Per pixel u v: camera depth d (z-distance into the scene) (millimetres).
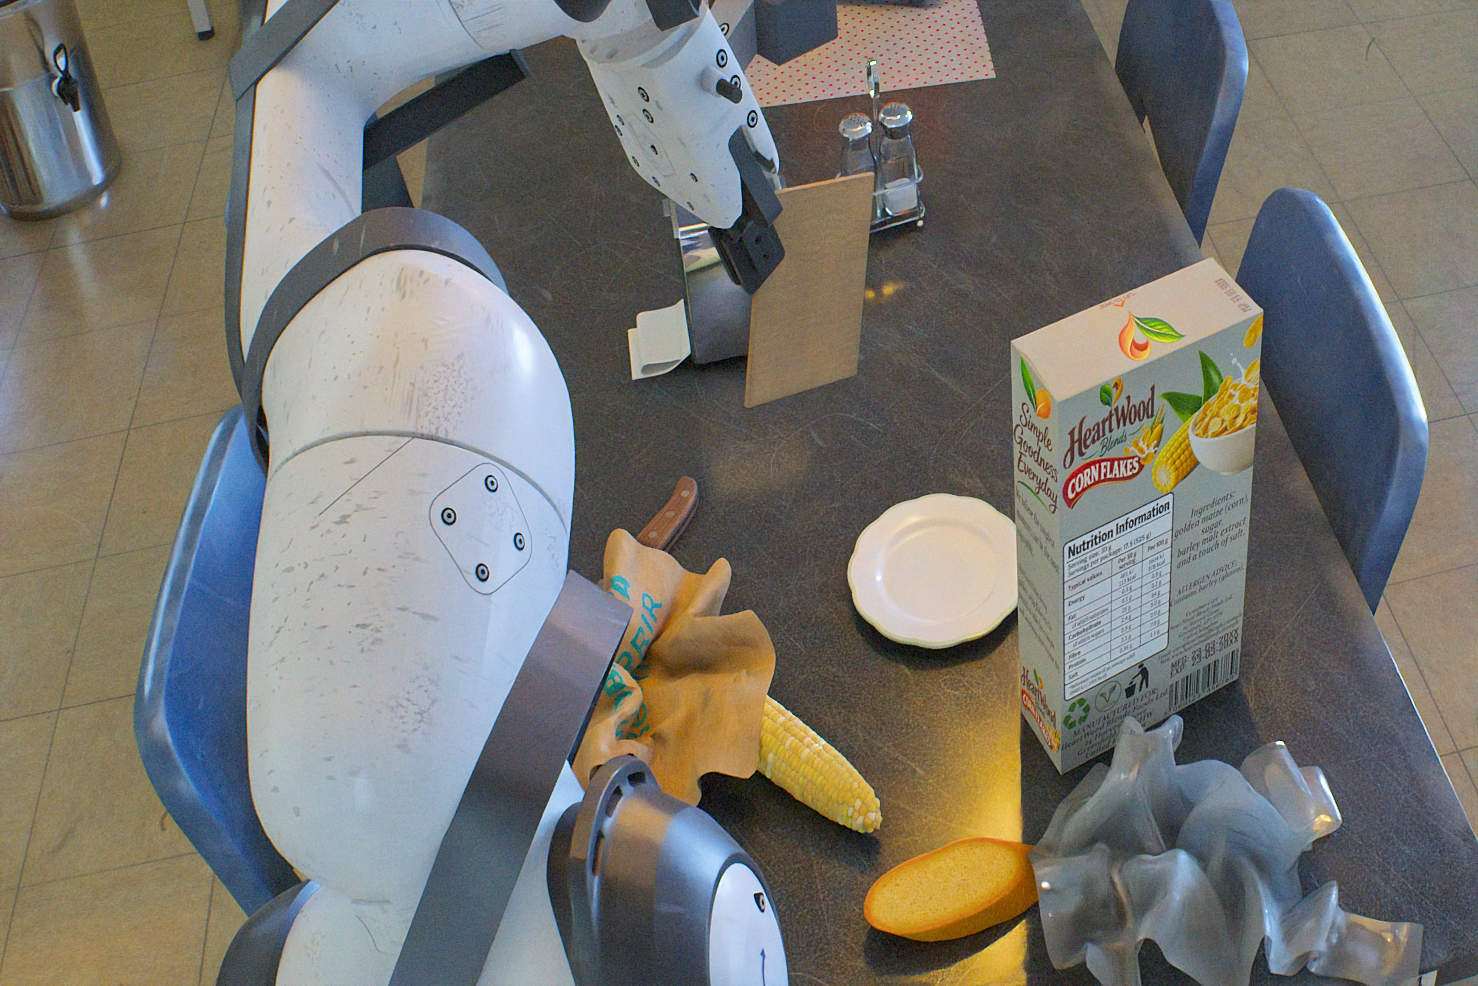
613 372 1726
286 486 538
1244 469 1308
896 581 1504
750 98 886
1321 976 1227
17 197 3312
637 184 1973
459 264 596
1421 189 3376
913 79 2137
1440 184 3389
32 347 3039
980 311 1796
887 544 1531
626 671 1381
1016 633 1470
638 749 1317
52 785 2310
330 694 503
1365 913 1265
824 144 2031
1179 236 1892
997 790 1350
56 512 2717
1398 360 1607
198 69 3777
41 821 2264
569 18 712
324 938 555
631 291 1824
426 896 519
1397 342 1632
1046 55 2180
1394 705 1410
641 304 1808
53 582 2600
